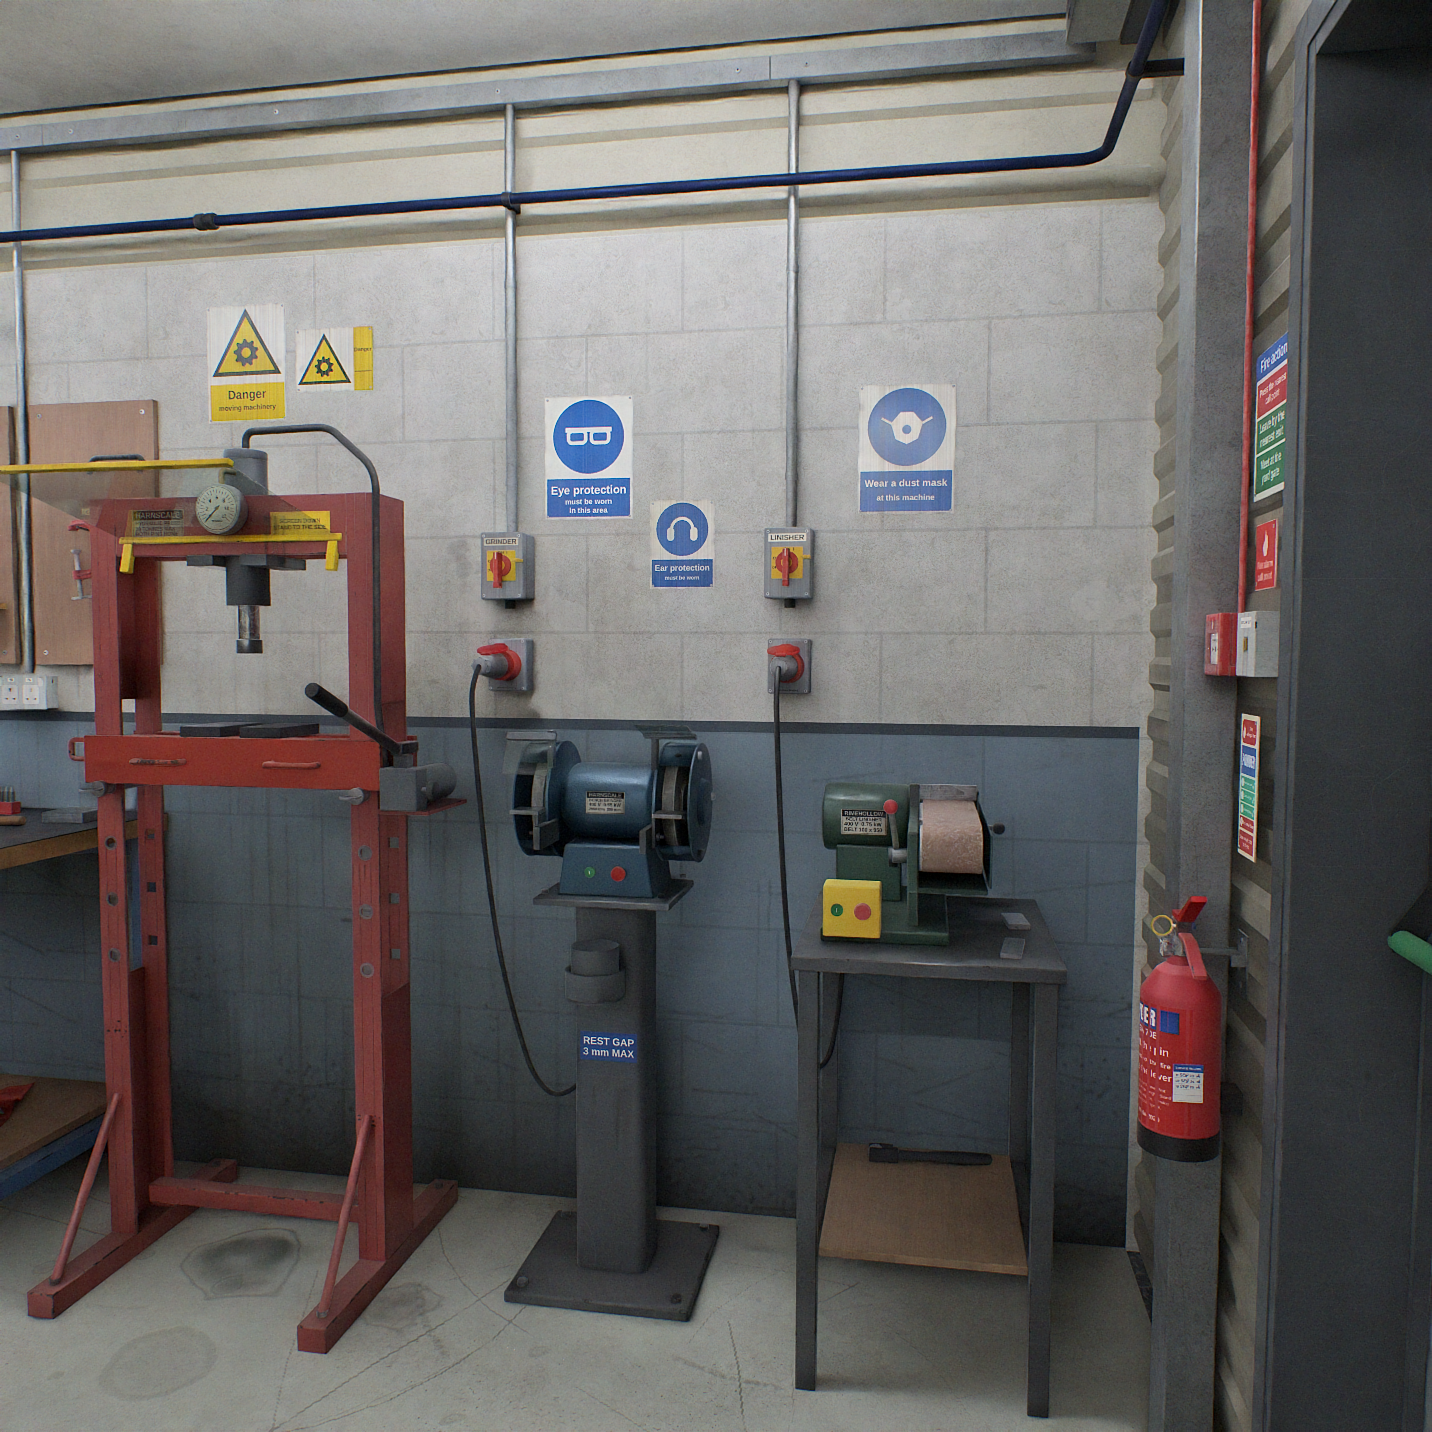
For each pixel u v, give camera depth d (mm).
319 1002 2756
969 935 2063
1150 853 2388
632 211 2520
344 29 2402
